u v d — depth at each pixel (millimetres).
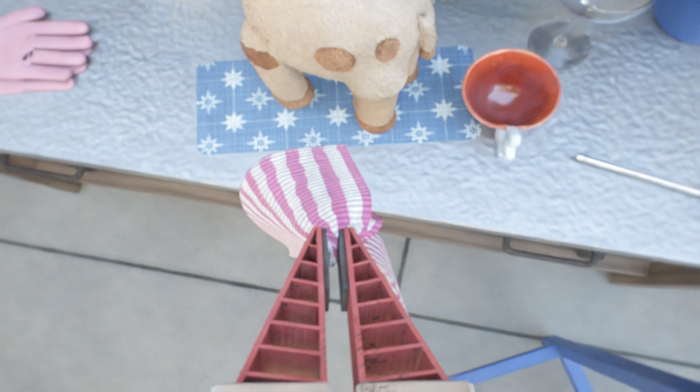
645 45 718
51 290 1581
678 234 674
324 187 211
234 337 1528
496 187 697
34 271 1594
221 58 749
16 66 747
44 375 1541
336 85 731
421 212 697
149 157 731
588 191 689
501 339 1486
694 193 668
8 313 1577
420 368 155
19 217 1625
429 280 1525
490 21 736
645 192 685
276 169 230
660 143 694
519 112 691
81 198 1624
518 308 1498
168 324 1545
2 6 782
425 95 722
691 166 687
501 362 1347
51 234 1610
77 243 1601
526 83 685
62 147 740
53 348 1552
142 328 1547
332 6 453
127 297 1565
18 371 1547
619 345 1466
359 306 163
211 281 1559
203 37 756
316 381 139
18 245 1610
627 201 684
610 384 1451
